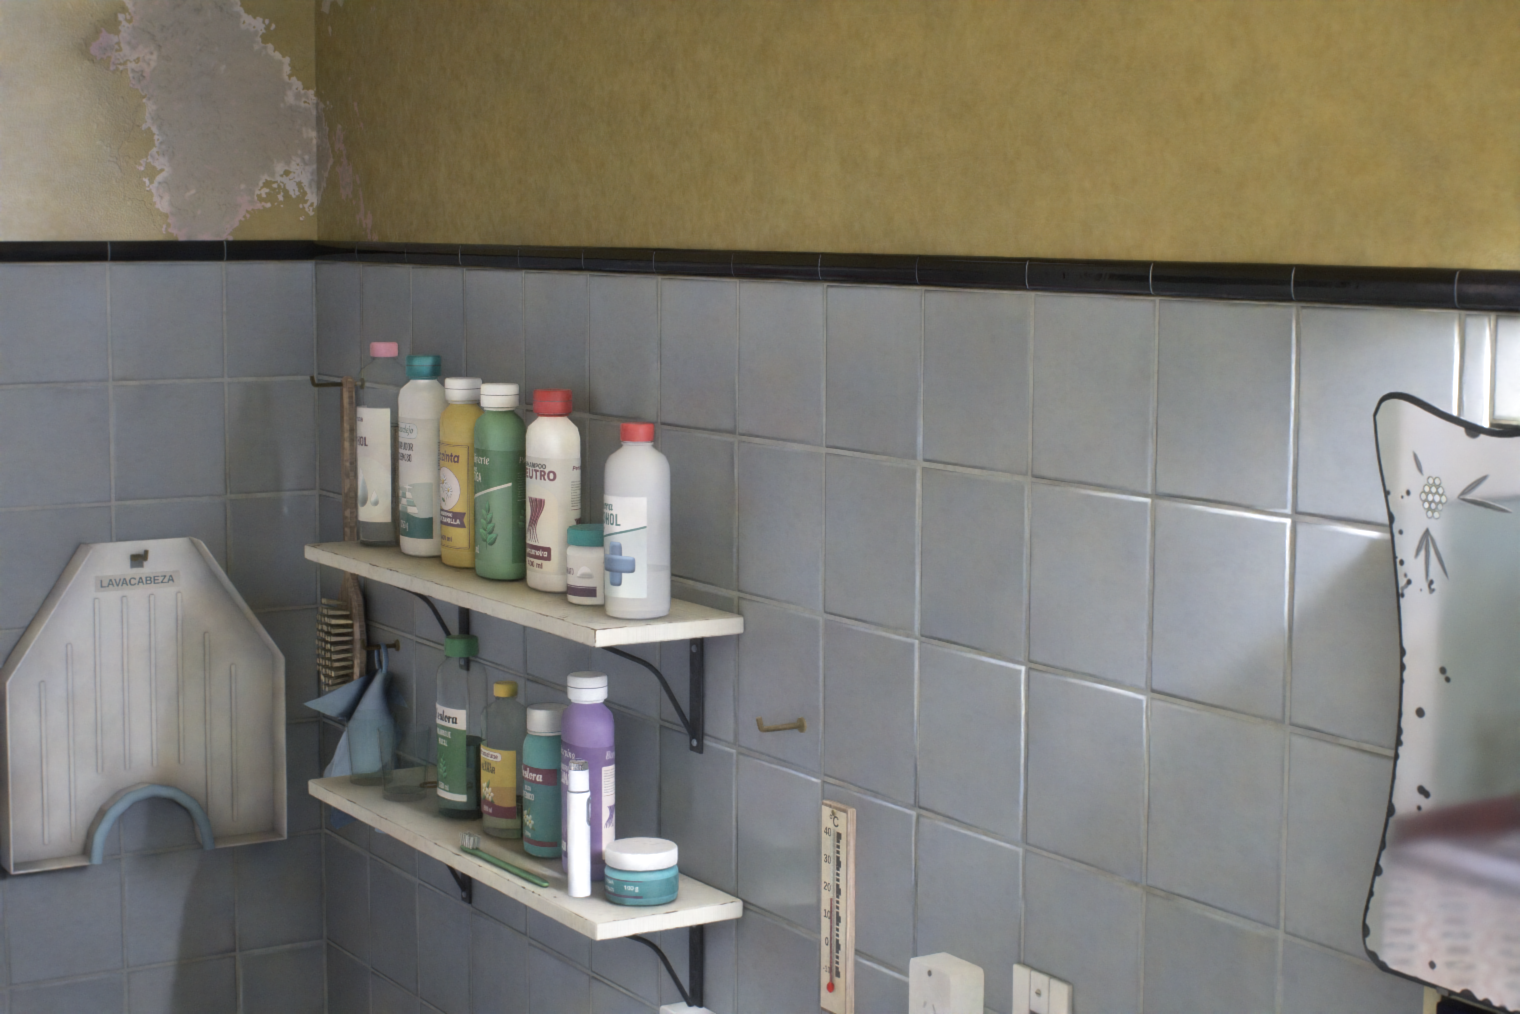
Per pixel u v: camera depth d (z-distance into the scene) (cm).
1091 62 198.4
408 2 306.0
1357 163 174.8
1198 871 191.8
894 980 227.4
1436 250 169.2
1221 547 187.6
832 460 231.3
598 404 268.9
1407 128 170.7
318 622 325.0
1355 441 175.5
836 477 230.9
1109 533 198.5
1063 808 205.4
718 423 248.2
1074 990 205.4
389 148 313.1
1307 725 181.0
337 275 327.3
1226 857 189.0
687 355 252.5
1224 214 186.5
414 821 280.2
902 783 224.6
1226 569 187.3
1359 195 174.9
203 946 334.7
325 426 333.6
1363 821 176.7
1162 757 194.6
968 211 213.1
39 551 318.3
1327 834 179.8
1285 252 181.3
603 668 271.3
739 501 245.6
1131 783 198.0
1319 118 177.7
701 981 256.4
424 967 316.0
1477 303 164.7
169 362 324.7
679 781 258.6
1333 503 177.6
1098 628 200.3
